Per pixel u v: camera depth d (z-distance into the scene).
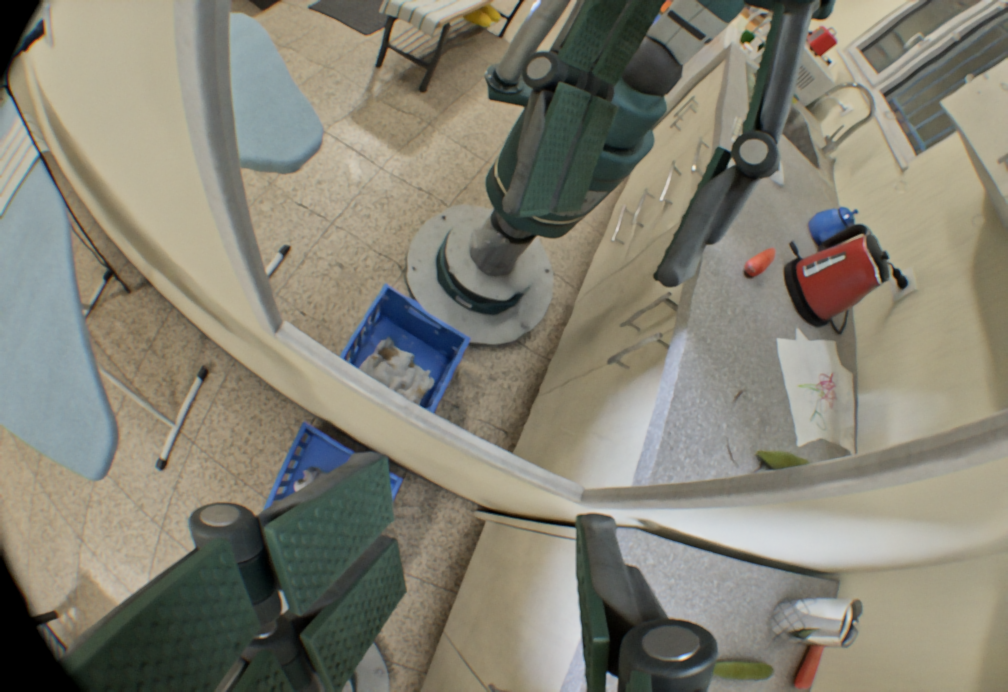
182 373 0.847
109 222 0.506
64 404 0.169
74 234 0.600
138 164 0.202
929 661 0.371
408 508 1.121
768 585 0.579
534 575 0.710
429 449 0.609
